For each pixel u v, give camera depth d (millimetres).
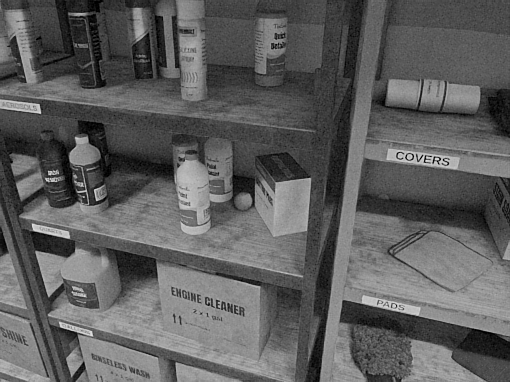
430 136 877
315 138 900
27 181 1495
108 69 1313
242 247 1183
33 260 1398
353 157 894
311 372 1818
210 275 1248
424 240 1195
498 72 1154
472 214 1336
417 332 1451
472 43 1141
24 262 1397
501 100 970
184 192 1166
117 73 1274
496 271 1106
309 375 1806
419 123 940
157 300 1568
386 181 1391
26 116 1724
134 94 1101
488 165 823
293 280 1097
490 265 1113
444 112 1002
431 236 1212
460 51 1158
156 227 1261
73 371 1810
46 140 1264
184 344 1399
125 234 1230
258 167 1269
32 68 1153
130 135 1612
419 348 1394
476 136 880
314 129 904
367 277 1082
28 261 1388
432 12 1136
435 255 1135
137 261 1757
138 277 1674
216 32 1335
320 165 924
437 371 1320
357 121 856
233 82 1199
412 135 881
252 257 1146
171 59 1201
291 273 1092
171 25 1158
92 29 1061
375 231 1253
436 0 1121
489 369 1314
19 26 1097
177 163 1366
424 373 1313
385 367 1271
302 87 1163
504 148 830
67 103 1056
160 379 1557
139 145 1621
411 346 1342
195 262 1171
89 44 1069
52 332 1544
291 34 1270
